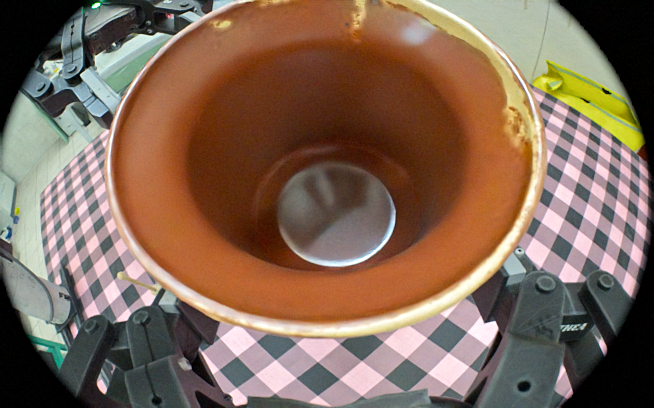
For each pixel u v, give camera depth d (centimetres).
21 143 209.9
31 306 27.9
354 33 7.6
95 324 5.4
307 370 31.5
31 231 167.7
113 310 39.1
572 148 43.9
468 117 6.8
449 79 7.0
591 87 58.5
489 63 5.7
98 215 52.7
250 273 5.8
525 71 85.9
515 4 63.0
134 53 113.7
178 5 10.4
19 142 206.3
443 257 5.3
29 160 232.9
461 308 33.0
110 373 31.5
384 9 6.6
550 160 43.2
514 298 5.4
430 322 32.8
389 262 6.1
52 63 187.5
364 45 8.0
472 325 31.3
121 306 39.5
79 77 8.5
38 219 174.0
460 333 31.1
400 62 8.0
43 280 33.7
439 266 5.1
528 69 84.0
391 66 8.5
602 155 41.5
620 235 31.6
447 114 8.0
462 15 85.5
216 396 5.1
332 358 32.1
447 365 29.0
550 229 36.1
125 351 5.4
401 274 5.4
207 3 11.6
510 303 5.5
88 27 8.6
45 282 33.9
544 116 49.9
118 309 39.2
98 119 9.1
